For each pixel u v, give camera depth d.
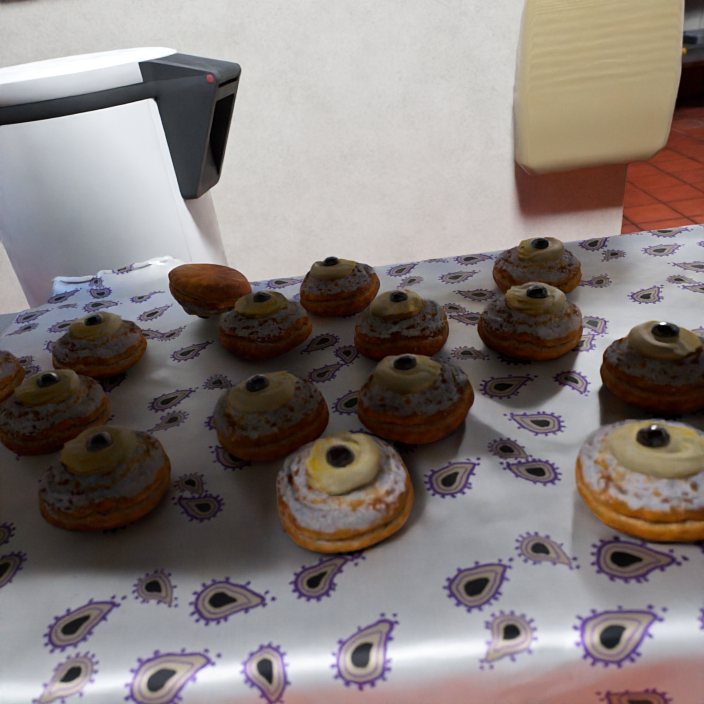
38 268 0.924
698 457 0.358
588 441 0.409
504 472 0.439
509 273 0.656
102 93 0.816
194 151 0.902
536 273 0.641
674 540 0.358
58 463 0.451
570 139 1.260
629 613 0.329
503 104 1.291
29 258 0.921
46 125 0.808
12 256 0.950
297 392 0.490
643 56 1.184
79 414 0.524
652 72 1.197
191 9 1.195
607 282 0.674
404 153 1.339
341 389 0.559
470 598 0.352
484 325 0.579
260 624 0.355
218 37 1.220
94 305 0.805
